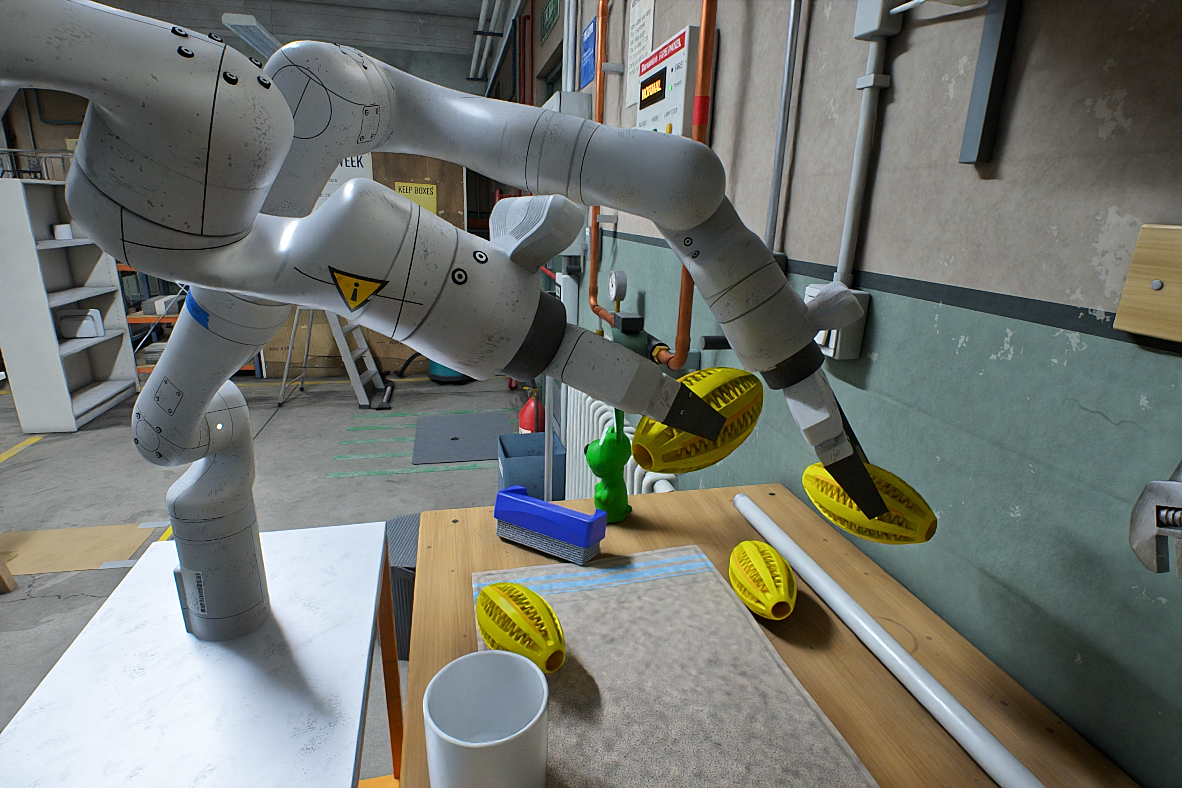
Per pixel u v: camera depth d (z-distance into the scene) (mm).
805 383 502
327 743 601
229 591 722
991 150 588
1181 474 392
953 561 659
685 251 537
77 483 2782
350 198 270
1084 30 496
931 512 514
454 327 301
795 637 635
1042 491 553
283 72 454
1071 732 520
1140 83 457
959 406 645
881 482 537
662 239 1531
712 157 462
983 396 614
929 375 685
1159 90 444
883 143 742
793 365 510
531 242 313
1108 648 497
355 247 268
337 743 602
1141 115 457
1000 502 598
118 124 215
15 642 1770
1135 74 460
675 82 1222
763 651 607
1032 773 441
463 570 732
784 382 518
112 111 209
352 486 2872
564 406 2760
